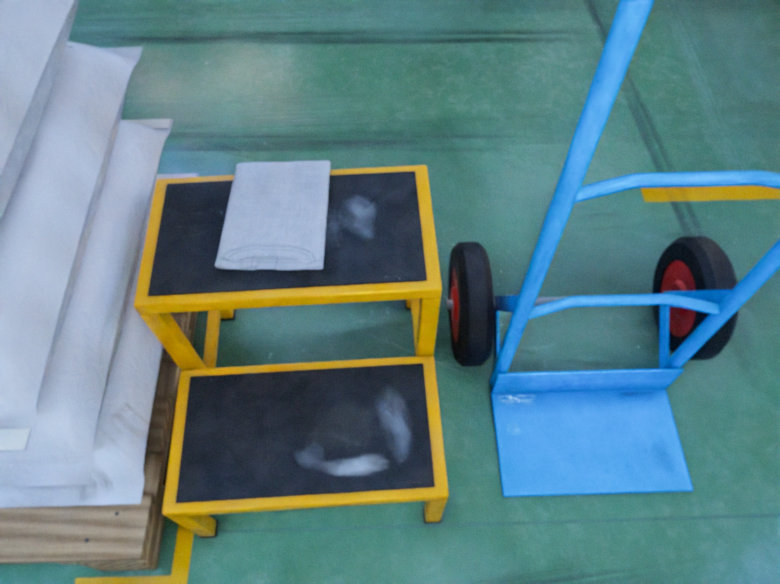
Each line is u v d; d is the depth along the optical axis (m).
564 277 1.382
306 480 0.935
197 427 0.980
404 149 1.593
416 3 1.920
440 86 1.718
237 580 1.062
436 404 1.000
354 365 1.037
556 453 1.168
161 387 1.121
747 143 1.595
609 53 0.546
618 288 1.366
